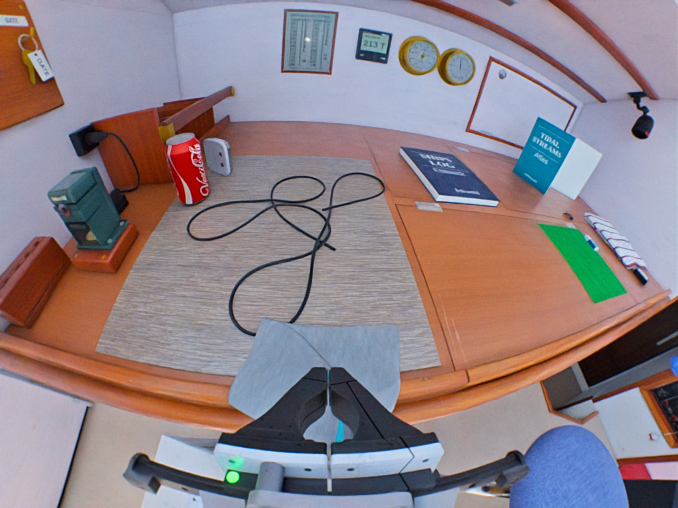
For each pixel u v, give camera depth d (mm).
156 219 341
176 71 544
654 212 436
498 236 424
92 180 206
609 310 311
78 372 146
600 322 261
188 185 339
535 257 395
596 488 208
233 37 518
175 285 259
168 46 454
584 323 285
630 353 891
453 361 239
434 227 411
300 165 509
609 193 631
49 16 122
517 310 298
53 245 204
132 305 225
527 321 284
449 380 202
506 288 327
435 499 55
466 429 811
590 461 255
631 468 488
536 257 395
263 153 547
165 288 253
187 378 189
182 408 167
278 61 605
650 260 457
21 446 241
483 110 755
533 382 222
